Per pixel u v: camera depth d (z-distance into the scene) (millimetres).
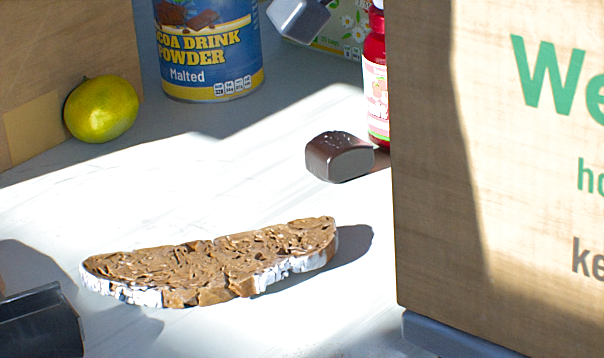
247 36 1079
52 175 977
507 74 577
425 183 643
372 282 796
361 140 938
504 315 640
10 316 743
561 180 579
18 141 993
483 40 579
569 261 595
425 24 600
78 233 885
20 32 967
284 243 823
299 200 908
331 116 1044
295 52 1190
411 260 673
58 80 1013
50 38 995
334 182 924
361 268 813
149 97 1112
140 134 1038
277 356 728
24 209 926
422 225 656
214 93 1084
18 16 962
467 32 584
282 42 1218
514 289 628
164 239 868
